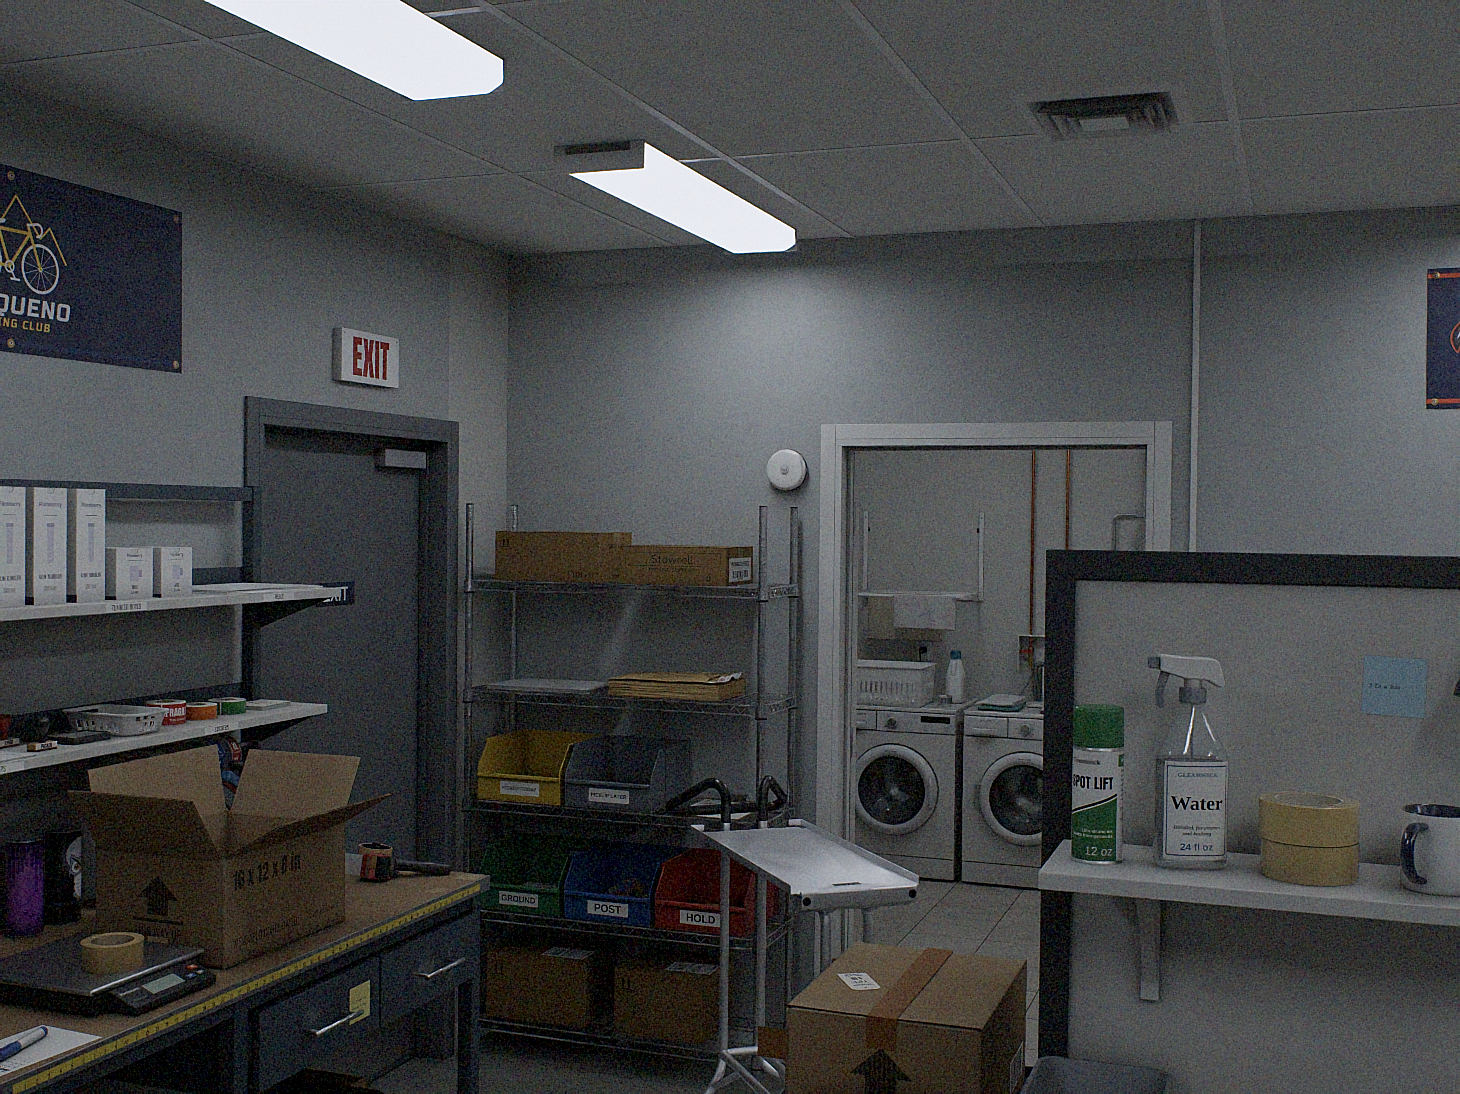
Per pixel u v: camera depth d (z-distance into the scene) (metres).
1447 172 3.991
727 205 4.311
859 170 4.060
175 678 3.878
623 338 5.313
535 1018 5.094
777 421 5.125
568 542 5.030
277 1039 3.074
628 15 2.827
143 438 3.757
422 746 5.107
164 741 3.434
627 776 5.290
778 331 5.120
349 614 4.739
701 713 4.831
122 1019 2.722
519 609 5.464
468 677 5.123
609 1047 5.264
